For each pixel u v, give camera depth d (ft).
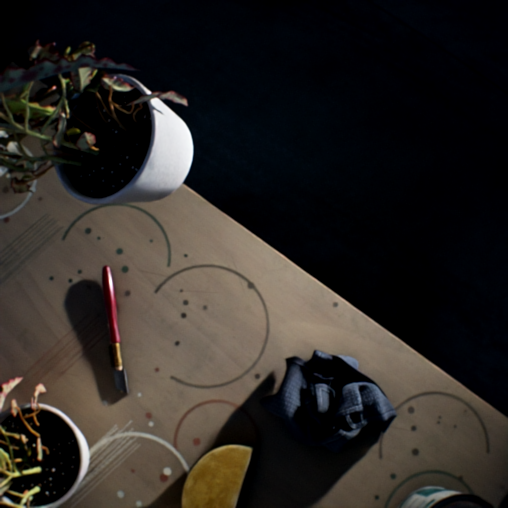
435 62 6.036
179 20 6.070
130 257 2.857
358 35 6.090
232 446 2.551
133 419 2.651
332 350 2.767
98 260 2.847
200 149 5.670
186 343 2.754
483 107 5.910
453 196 5.627
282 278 2.853
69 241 2.868
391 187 5.628
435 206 5.592
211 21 6.078
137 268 2.843
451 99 5.920
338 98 5.871
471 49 6.103
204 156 5.651
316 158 5.683
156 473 2.590
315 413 2.532
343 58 6.003
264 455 2.628
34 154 2.988
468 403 2.717
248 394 2.700
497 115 5.892
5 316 2.757
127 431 2.636
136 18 6.065
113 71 5.879
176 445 2.626
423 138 5.784
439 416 2.696
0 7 6.076
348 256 5.429
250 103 5.822
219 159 5.647
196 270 2.850
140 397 2.680
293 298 2.828
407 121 5.829
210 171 5.611
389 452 2.647
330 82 5.918
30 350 2.718
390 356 2.768
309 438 2.557
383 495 2.593
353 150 5.720
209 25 6.063
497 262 5.461
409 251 5.462
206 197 5.539
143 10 6.095
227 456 2.536
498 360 5.210
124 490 2.564
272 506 2.567
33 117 1.737
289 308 2.815
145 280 2.828
